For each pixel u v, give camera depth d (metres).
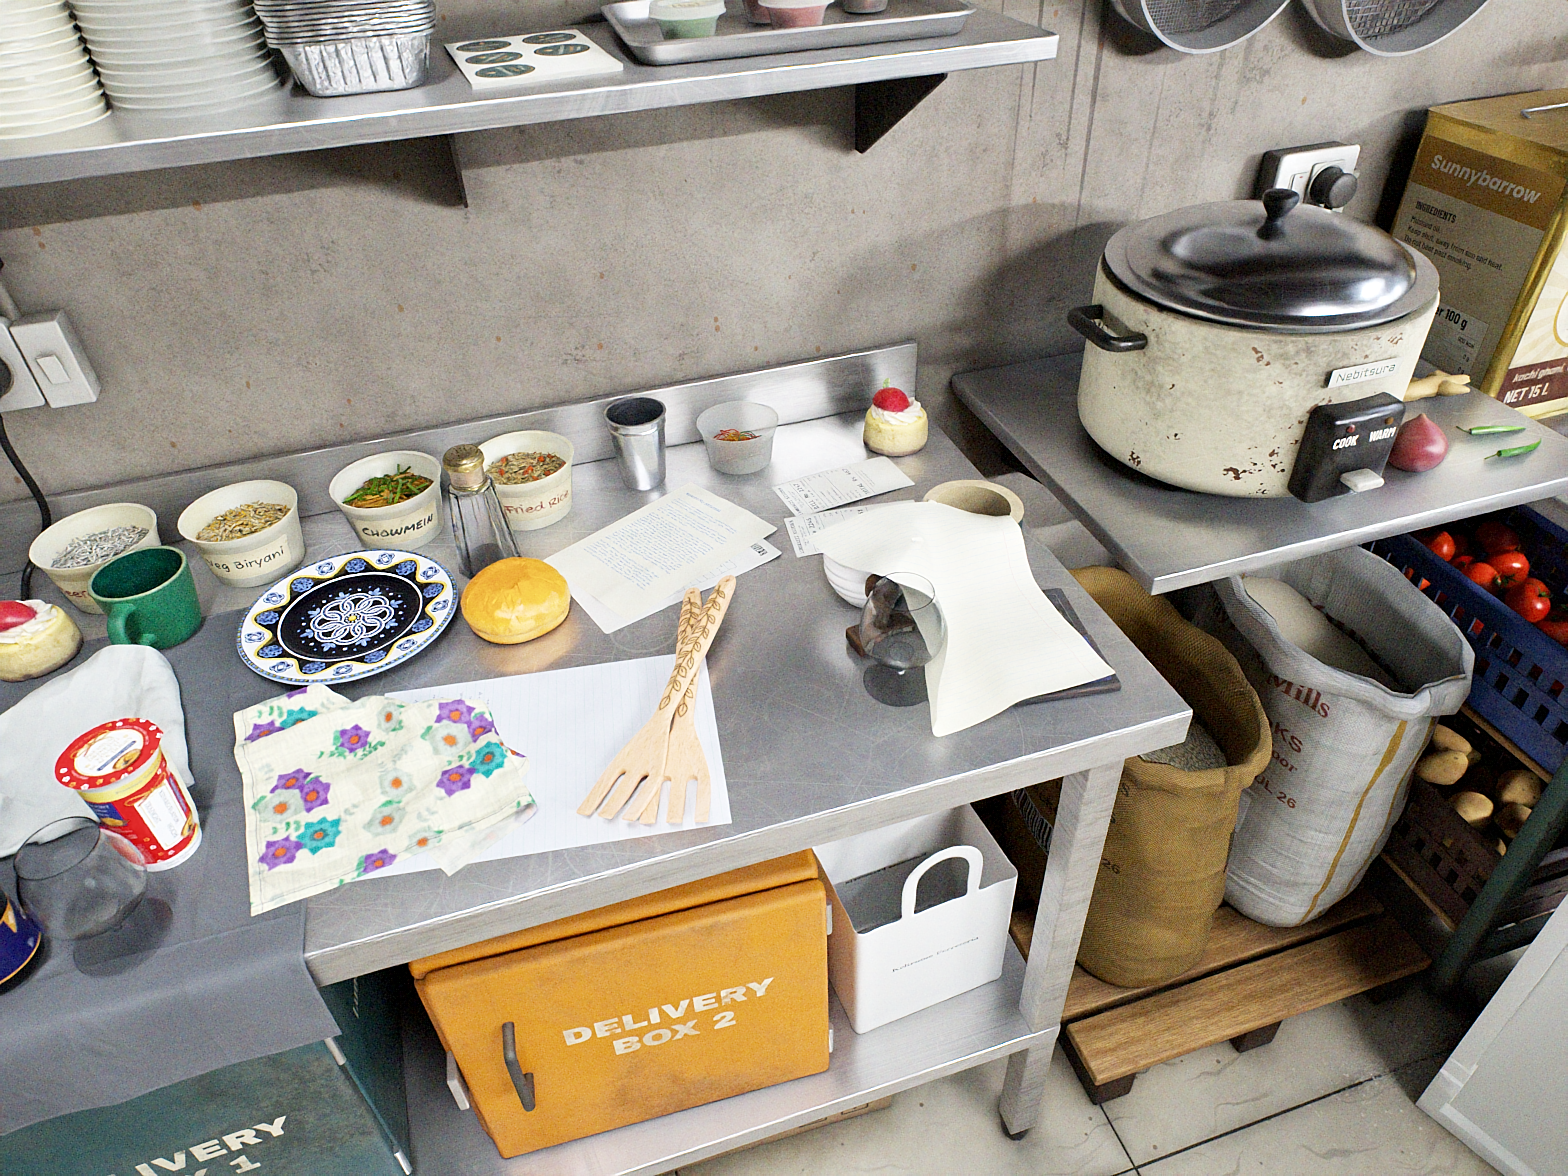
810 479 1.212
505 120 0.783
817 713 0.915
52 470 1.095
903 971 1.214
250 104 0.792
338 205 1.028
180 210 0.990
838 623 1.010
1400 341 0.976
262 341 1.082
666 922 0.990
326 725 0.902
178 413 1.100
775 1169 1.432
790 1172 1.428
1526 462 1.145
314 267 1.055
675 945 0.997
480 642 1.009
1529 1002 1.270
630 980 1.013
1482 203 1.264
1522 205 1.217
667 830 0.820
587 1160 1.164
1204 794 1.210
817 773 0.861
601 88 0.790
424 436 1.183
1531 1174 1.364
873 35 0.861
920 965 1.221
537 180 1.070
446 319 1.126
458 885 0.788
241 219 1.010
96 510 1.104
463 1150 1.178
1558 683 1.377
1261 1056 1.527
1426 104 1.341
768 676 0.955
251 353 1.086
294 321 1.080
